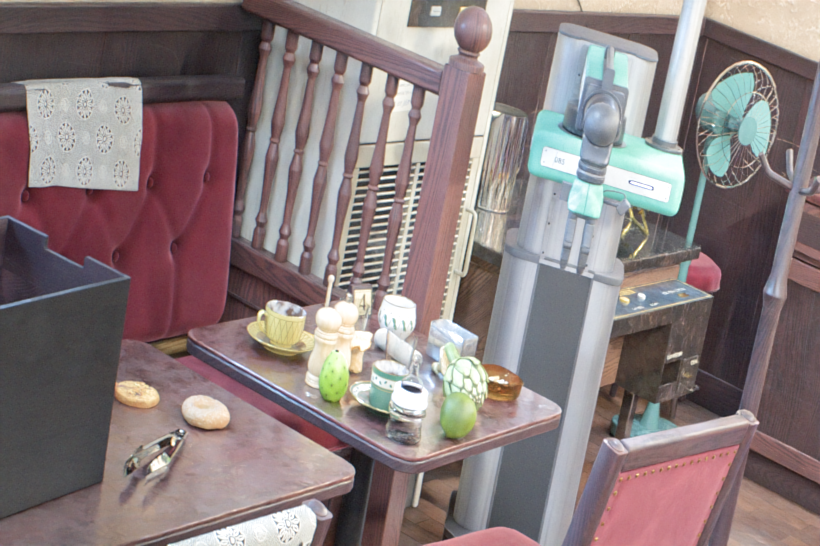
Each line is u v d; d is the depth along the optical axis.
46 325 2.838
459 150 4.215
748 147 6.533
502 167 5.312
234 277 4.568
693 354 5.637
